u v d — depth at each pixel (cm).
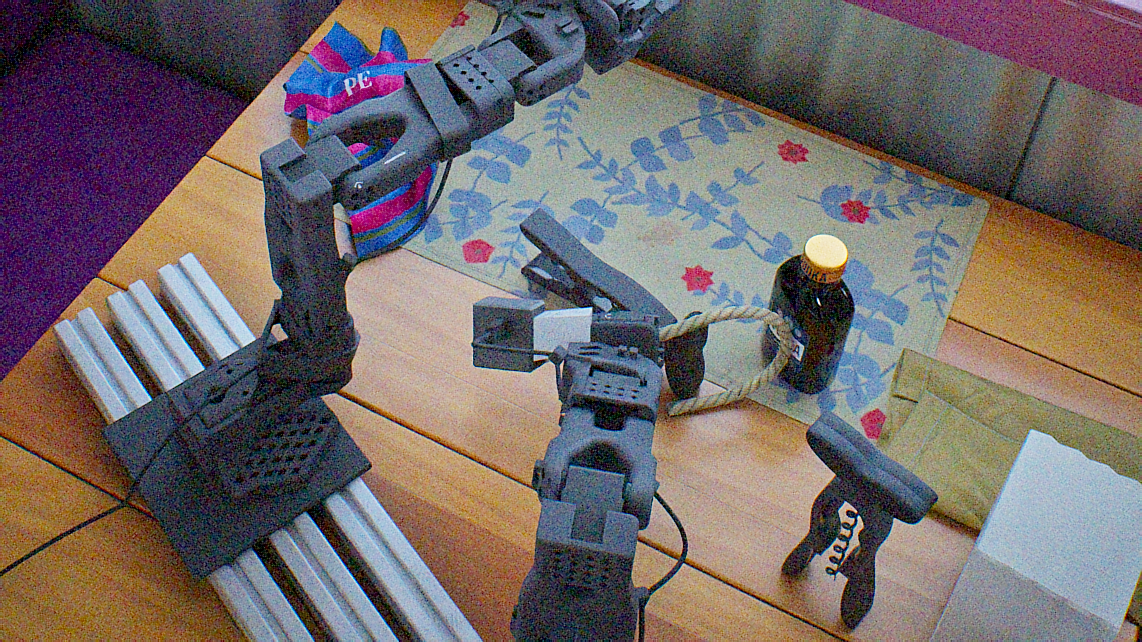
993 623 91.5
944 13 120.2
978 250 124.8
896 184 129.4
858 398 114.0
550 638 83.2
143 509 105.2
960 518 106.4
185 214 123.7
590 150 130.6
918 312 119.9
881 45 127.9
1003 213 127.7
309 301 95.9
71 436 108.9
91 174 163.1
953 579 104.1
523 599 78.9
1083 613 85.9
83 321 112.3
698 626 100.9
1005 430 112.1
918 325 119.0
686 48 137.7
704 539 105.4
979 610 91.6
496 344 96.8
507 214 125.1
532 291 119.7
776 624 101.2
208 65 175.8
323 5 160.3
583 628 83.7
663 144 131.5
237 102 171.9
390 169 92.2
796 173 129.8
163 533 103.9
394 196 121.8
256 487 101.2
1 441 108.3
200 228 122.8
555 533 75.0
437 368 114.3
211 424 98.2
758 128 133.3
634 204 126.5
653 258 122.6
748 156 130.9
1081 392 115.4
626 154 130.4
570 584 76.8
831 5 127.1
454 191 126.6
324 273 93.8
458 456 109.1
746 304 119.7
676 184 128.3
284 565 100.5
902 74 127.7
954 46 124.3
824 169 130.2
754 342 117.2
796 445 111.0
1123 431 112.0
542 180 127.9
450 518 105.6
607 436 83.8
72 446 108.3
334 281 94.9
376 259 121.3
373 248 121.1
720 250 123.5
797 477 109.1
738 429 111.7
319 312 96.0
